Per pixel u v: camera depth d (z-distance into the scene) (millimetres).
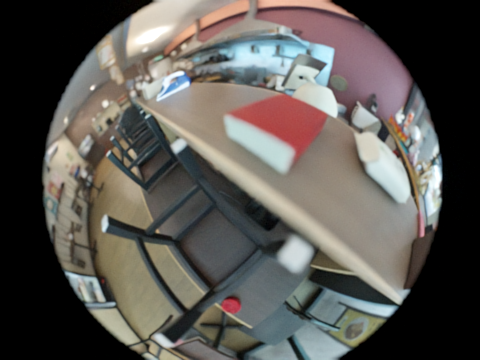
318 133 209
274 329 308
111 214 1230
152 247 1030
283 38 707
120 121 620
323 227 117
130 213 1262
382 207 109
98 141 1961
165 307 601
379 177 119
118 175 1739
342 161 169
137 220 1209
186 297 740
